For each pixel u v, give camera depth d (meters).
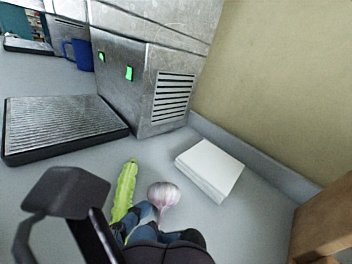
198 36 0.307
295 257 0.199
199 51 0.334
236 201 0.279
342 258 0.232
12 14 1.100
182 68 0.326
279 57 0.292
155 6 0.214
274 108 0.321
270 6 0.283
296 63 0.276
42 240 0.167
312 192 0.290
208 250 0.197
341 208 0.185
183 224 0.219
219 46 0.377
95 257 0.056
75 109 0.371
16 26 1.143
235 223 0.240
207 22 0.303
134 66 0.281
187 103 0.414
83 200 0.054
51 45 0.885
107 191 0.067
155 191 0.208
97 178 0.062
